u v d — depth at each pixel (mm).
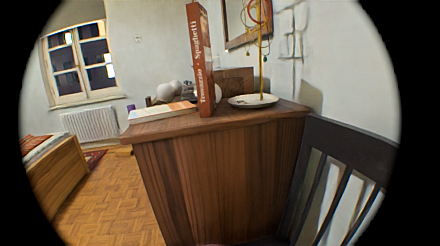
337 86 349
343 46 312
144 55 2269
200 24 353
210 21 1507
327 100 386
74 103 2273
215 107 471
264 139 440
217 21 1266
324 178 428
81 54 2228
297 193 430
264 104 442
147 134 369
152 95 2452
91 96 2449
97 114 2277
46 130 2315
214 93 463
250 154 448
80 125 2281
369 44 252
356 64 292
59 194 1260
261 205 515
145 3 2066
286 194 519
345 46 307
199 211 480
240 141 430
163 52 2300
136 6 2058
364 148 254
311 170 481
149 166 409
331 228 406
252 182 478
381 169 222
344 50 312
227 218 508
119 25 2094
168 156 409
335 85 354
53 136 1486
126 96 2394
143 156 399
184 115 470
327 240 421
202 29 365
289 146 462
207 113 420
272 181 491
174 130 376
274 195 511
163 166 415
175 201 454
